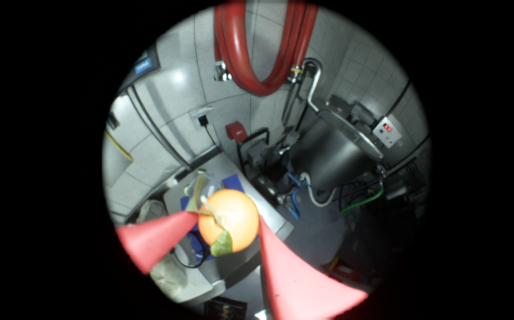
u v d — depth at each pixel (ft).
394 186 2.255
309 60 0.936
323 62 1.736
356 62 1.804
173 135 0.835
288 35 0.591
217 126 1.344
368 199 2.258
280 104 2.137
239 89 1.136
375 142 1.991
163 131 0.687
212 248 0.178
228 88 1.006
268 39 0.657
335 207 4.131
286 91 1.895
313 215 3.841
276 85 1.041
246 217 0.257
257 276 2.091
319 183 3.413
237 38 0.262
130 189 0.449
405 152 1.792
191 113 0.674
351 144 1.714
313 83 1.200
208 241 0.195
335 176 2.694
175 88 0.516
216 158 1.333
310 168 3.283
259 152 2.232
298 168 3.931
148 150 0.606
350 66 2.200
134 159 0.452
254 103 1.564
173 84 0.469
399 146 2.075
